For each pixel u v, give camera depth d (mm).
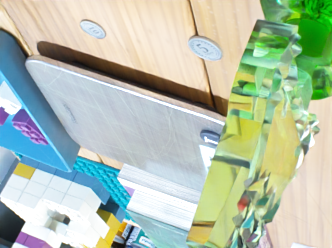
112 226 763
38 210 704
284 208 546
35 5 416
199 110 410
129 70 441
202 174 503
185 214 578
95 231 729
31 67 461
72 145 608
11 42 468
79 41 435
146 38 391
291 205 533
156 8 356
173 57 397
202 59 388
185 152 477
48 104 543
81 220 699
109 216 752
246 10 321
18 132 652
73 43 442
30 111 516
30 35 461
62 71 443
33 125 592
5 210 2185
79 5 391
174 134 456
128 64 433
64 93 479
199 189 539
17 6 429
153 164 534
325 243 580
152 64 418
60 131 577
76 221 715
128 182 594
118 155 553
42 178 714
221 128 412
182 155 486
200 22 349
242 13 325
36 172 719
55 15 416
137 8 365
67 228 717
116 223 771
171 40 380
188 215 577
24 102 504
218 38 355
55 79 462
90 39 425
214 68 387
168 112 426
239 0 316
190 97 436
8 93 553
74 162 622
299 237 597
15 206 711
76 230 713
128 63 432
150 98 420
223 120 406
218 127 413
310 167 451
